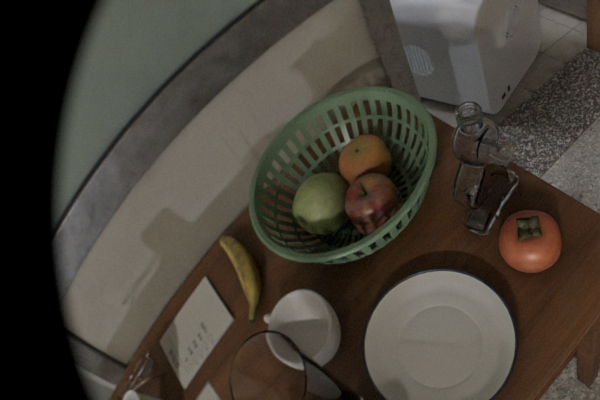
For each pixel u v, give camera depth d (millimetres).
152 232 548
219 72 548
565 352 506
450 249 576
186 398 447
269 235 491
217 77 549
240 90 612
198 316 511
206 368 475
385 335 505
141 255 537
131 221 498
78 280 405
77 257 391
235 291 541
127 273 514
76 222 377
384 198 539
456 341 506
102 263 454
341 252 462
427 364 491
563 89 1733
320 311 510
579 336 516
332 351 468
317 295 481
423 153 600
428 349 501
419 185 506
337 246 567
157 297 594
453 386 478
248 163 697
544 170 1535
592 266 560
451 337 509
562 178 1517
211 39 510
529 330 520
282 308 481
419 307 526
